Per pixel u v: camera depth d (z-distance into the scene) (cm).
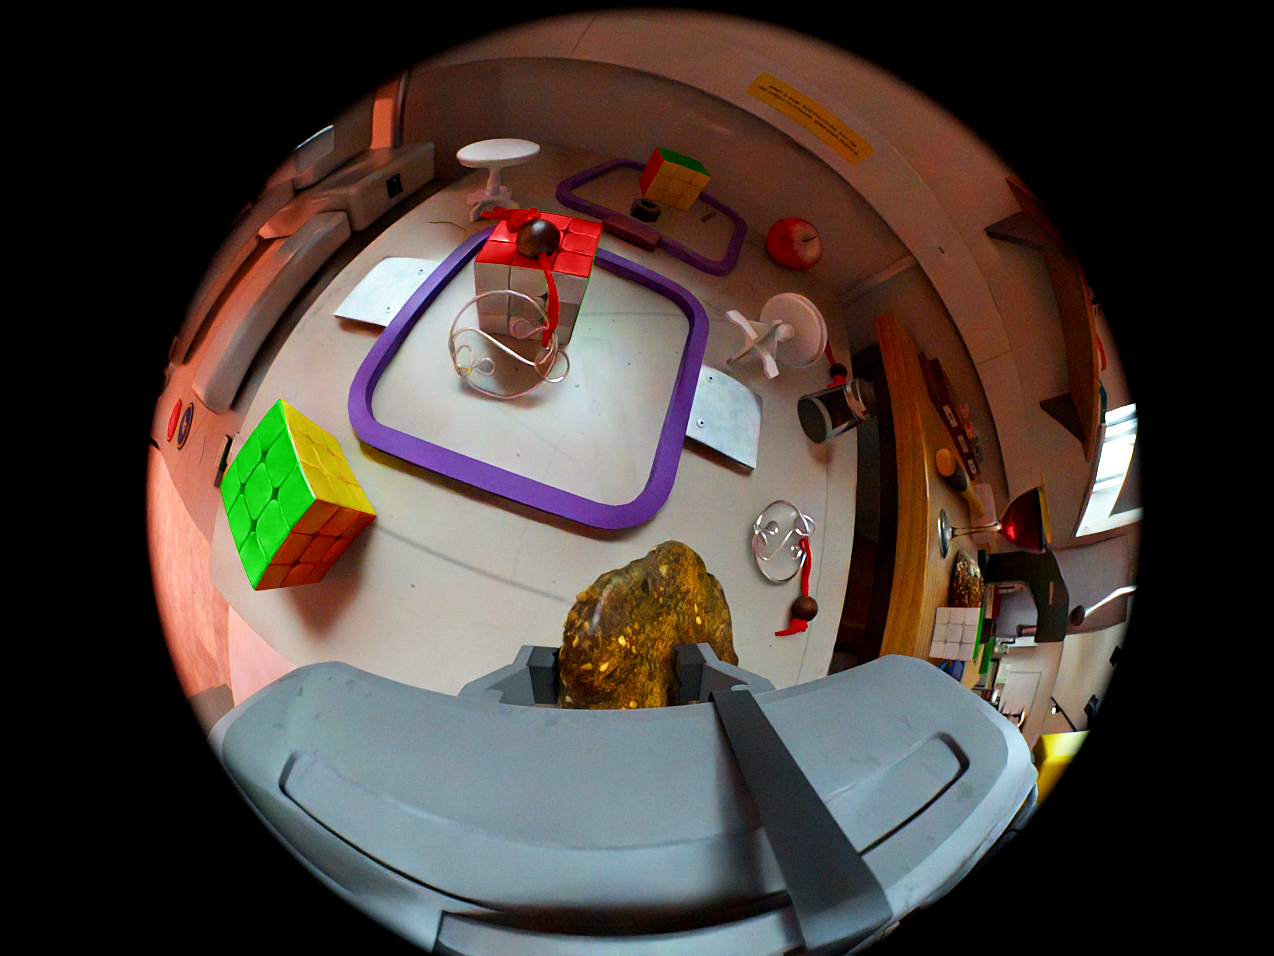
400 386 12.4
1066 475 26.7
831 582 22.3
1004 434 35.7
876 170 12.7
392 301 11.5
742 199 28.6
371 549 11.0
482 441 13.9
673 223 22.4
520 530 14.2
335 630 9.3
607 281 18.2
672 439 17.1
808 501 22.2
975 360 28.4
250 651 10.5
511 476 13.5
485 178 15.3
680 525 17.5
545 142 18.7
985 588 34.5
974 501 27.9
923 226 16.0
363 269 11.0
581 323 16.9
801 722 5.2
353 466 11.0
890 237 23.1
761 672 18.4
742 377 21.4
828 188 21.1
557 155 18.9
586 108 15.9
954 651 17.4
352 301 10.2
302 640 8.0
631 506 15.6
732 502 19.2
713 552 18.1
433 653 11.5
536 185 17.2
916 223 16.3
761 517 19.0
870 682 6.0
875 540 141.0
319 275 15.0
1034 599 21.5
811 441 23.5
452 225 13.9
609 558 15.7
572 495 14.5
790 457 22.1
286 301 11.4
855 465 26.2
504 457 14.3
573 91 12.4
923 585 20.1
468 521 13.2
